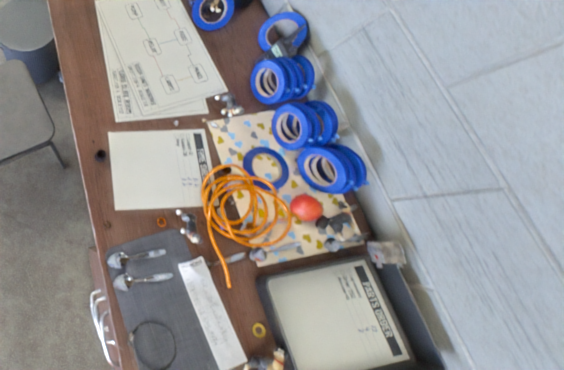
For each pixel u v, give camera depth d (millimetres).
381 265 671
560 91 458
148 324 693
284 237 761
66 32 947
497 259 556
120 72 901
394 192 707
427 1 592
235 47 940
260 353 680
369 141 743
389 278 705
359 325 697
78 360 1295
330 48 804
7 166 1559
